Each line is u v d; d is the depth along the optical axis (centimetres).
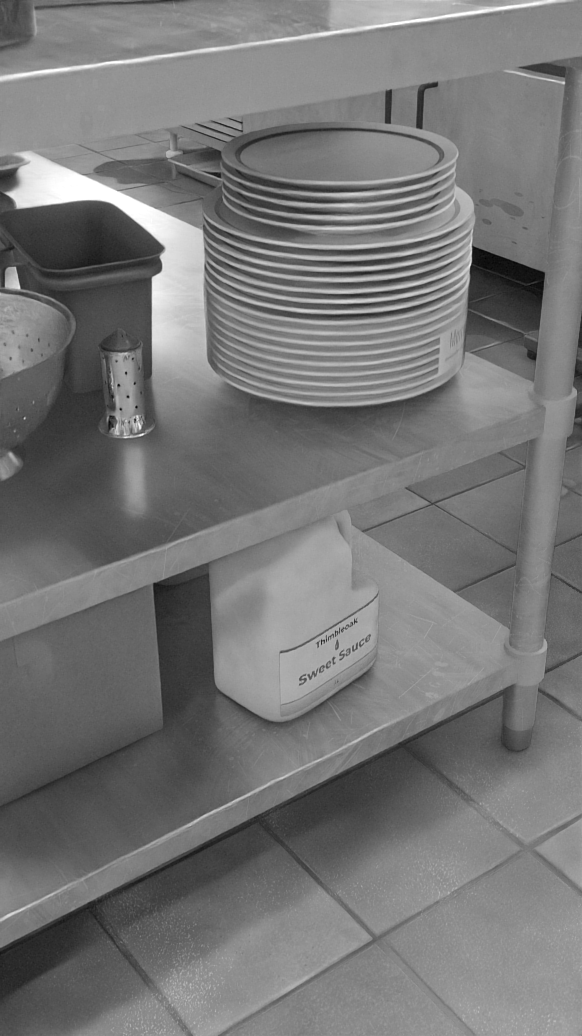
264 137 124.6
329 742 126.8
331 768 126.4
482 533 189.5
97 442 116.9
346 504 111.7
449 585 176.8
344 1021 114.9
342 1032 113.9
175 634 143.2
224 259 116.7
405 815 137.6
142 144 395.4
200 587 151.5
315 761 124.5
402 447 115.4
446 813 137.9
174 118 82.0
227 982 118.7
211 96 83.0
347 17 91.7
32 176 196.5
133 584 100.8
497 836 134.8
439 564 181.6
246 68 83.7
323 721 129.7
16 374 100.2
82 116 78.2
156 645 123.3
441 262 115.3
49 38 85.1
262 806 122.4
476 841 134.2
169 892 128.3
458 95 263.6
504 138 256.6
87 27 88.9
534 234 257.8
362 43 88.3
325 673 130.0
